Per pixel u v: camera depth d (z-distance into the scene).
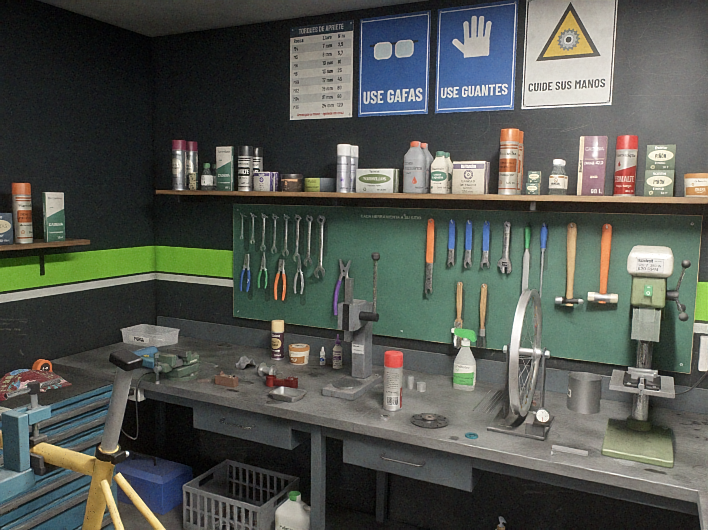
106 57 2.891
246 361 2.652
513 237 2.388
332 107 2.704
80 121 2.785
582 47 2.231
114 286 3.021
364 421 2.030
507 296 2.419
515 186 2.206
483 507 2.562
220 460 3.179
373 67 2.600
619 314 2.243
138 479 2.779
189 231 3.133
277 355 2.766
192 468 3.203
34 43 2.559
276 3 2.545
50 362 2.529
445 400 2.255
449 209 2.493
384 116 2.601
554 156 2.311
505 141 2.187
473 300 2.482
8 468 1.122
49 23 2.615
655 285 1.737
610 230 2.190
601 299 2.210
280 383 2.361
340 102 2.684
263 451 3.049
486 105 2.404
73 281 2.805
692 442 1.899
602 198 2.046
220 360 2.746
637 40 2.152
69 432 2.236
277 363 2.713
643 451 1.770
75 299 2.821
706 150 2.090
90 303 2.898
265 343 2.965
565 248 2.306
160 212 3.208
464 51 2.423
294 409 2.132
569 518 2.408
